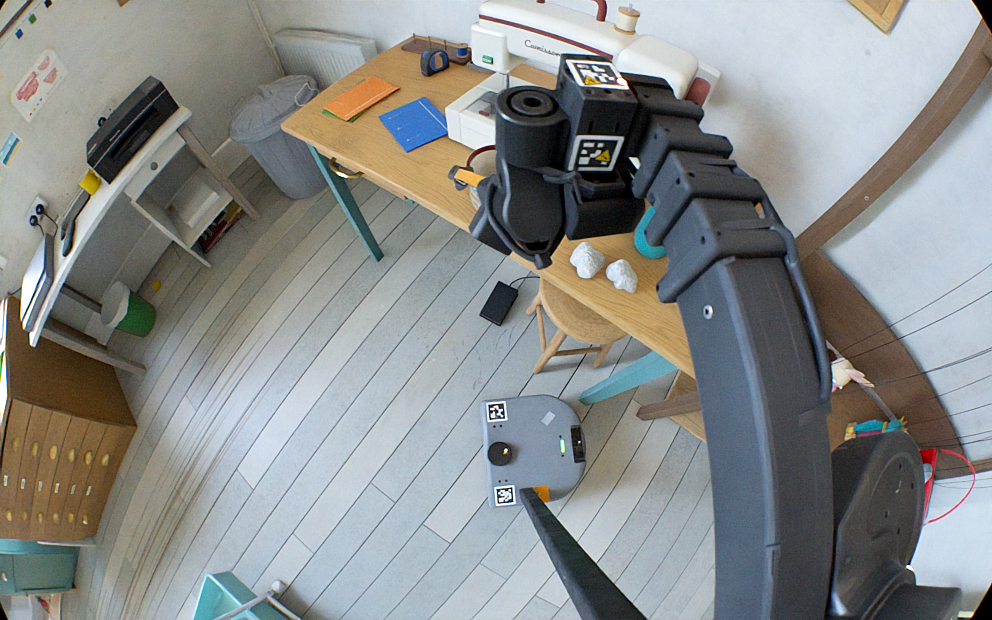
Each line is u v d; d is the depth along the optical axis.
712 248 0.120
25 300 0.489
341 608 0.890
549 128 0.177
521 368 1.238
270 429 1.144
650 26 0.514
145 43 0.709
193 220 1.237
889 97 0.240
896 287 0.462
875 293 0.533
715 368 0.131
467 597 0.931
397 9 0.817
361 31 0.976
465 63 0.761
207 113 1.294
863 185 0.380
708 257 0.124
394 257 1.409
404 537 1.015
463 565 0.979
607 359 1.244
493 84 0.600
